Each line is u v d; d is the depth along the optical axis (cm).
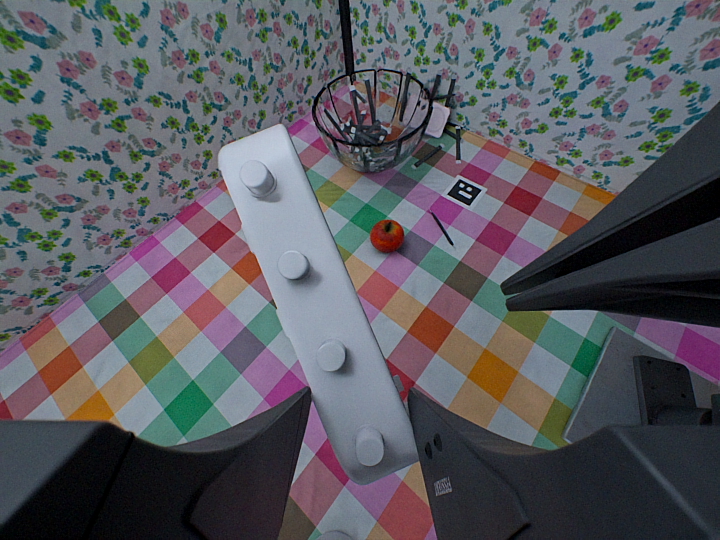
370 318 46.0
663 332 42.1
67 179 41.2
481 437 7.1
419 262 49.9
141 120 44.1
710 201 6.0
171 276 52.0
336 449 12.2
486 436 7.1
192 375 43.8
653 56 37.3
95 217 46.9
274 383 42.5
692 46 34.6
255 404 41.3
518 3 42.1
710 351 40.5
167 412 41.6
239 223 56.4
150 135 46.3
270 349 44.8
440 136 63.6
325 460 37.7
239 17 46.5
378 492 35.8
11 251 41.0
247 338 45.8
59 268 47.1
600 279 7.1
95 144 41.4
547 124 52.0
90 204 45.3
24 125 34.9
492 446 6.2
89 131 40.0
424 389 40.8
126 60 38.8
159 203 54.1
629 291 8.1
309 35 58.5
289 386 42.1
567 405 38.7
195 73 46.2
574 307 9.6
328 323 12.3
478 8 45.7
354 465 12.2
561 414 38.3
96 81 37.7
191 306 49.0
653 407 36.0
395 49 60.6
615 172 50.6
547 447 36.7
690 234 5.5
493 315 44.9
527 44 45.1
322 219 12.6
